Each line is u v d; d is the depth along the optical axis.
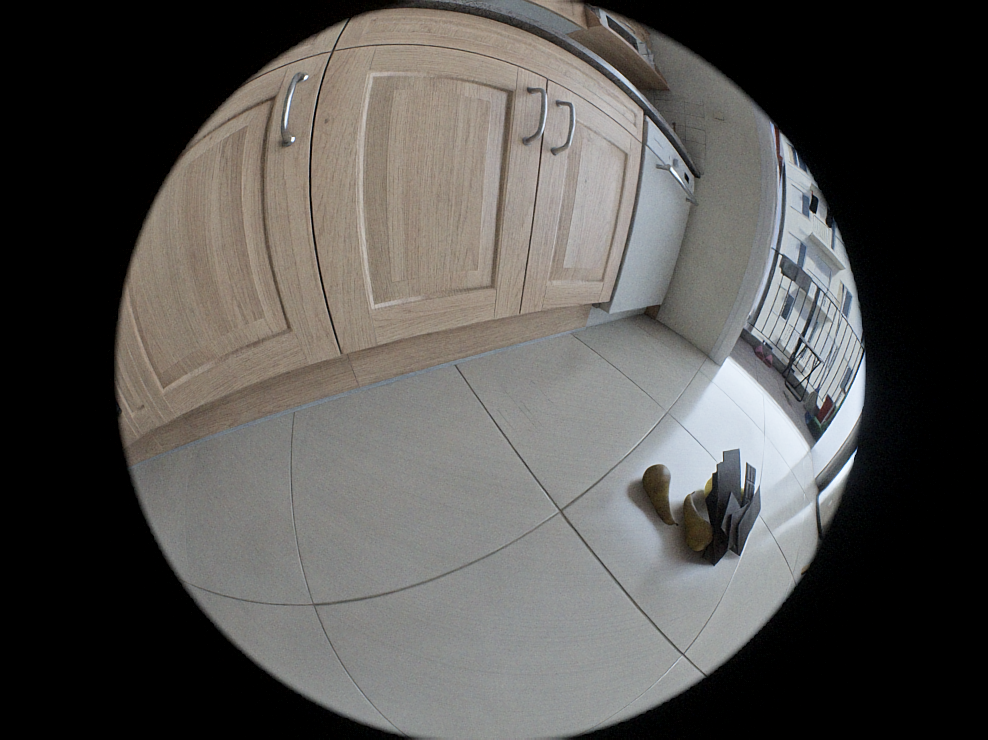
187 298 0.118
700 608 0.112
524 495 0.355
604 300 0.690
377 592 0.197
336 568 0.207
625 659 0.090
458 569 0.251
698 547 0.201
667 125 0.280
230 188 0.092
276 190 0.152
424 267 0.362
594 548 0.274
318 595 0.157
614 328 0.892
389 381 0.537
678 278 0.881
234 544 0.139
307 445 0.368
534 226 0.410
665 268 0.788
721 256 0.615
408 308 0.392
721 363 0.768
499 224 0.378
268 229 0.180
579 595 0.213
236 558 0.120
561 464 0.405
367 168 0.216
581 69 0.157
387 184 0.245
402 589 0.211
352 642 0.111
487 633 0.169
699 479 0.349
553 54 0.124
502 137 0.266
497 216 0.370
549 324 0.720
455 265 0.388
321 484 0.314
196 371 0.178
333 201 0.218
